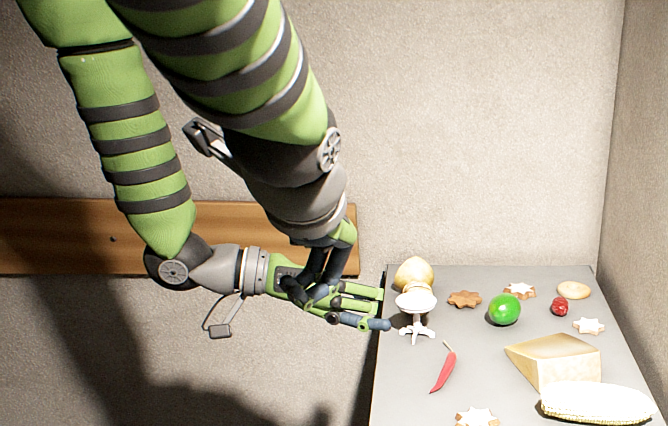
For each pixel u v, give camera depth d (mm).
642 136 1138
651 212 1099
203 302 1375
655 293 1086
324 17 1164
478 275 1349
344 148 1273
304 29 1169
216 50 363
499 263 1433
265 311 1405
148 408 1471
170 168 822
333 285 725
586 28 1237
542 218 1400
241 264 899
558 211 1398
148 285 1341
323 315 941
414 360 1065
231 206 1274
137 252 1289
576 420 946
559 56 1253
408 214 1353
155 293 1351
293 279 683
